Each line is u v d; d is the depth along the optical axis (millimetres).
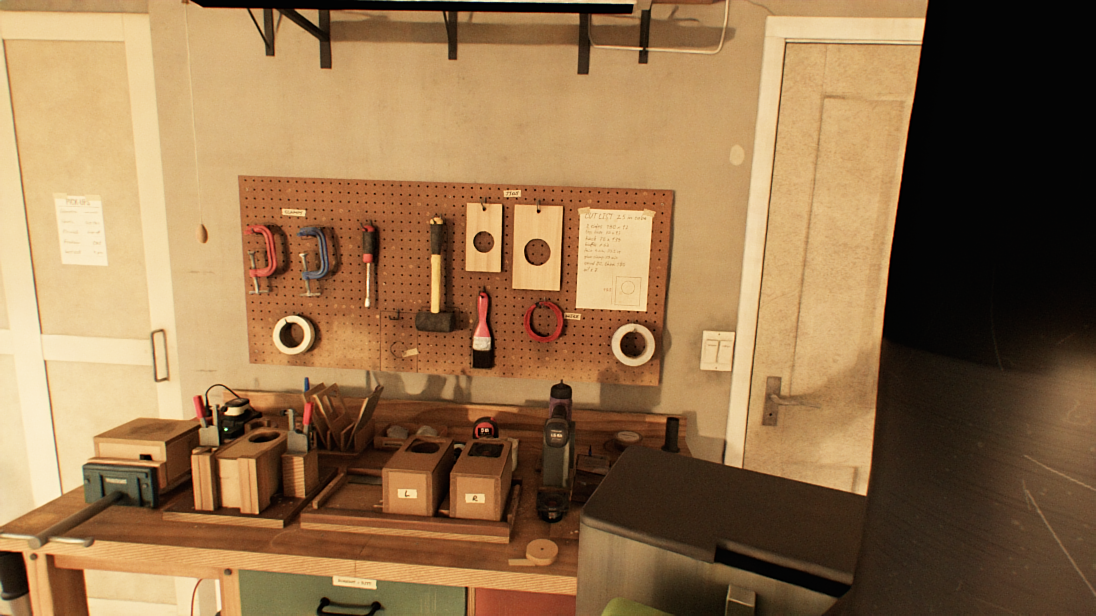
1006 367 52
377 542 944
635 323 1416
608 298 1409
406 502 984
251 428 1133
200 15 1383
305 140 1419
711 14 1304
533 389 1492
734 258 1397
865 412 1444
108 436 1040
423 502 981
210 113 1424
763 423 1462
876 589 65
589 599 240
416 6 1021
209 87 1412
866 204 1359
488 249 1409
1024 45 51
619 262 1392
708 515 238
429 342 1462
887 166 1344
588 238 1387
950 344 56
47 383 1613
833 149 1343
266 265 1456
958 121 54
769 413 1456
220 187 1455
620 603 195
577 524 1025
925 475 59
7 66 1463
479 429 1380
